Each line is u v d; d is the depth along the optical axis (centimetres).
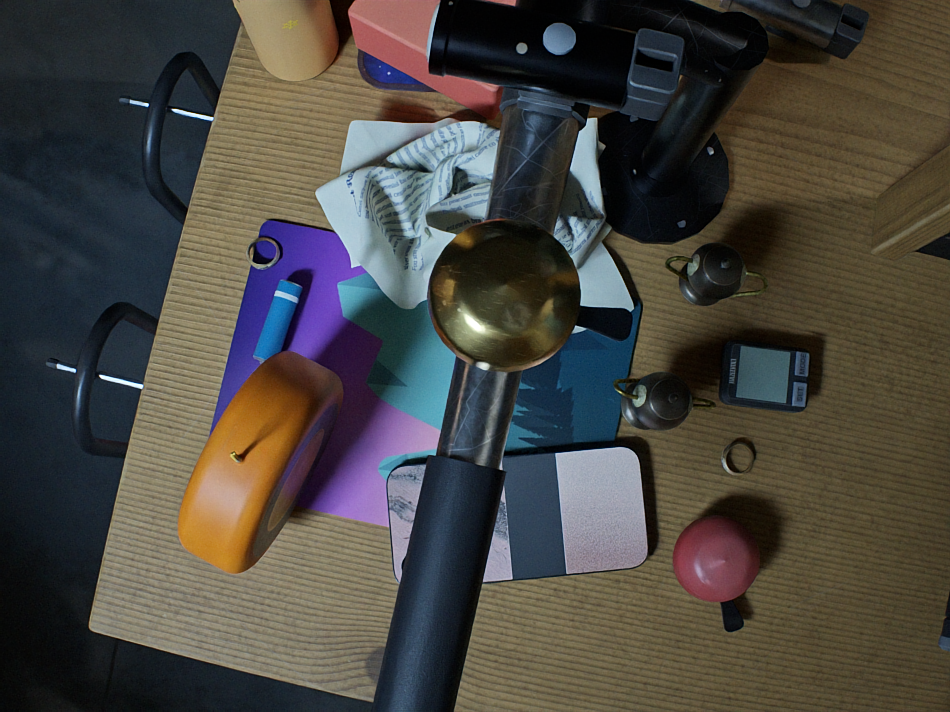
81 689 144.8
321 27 59.0
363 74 64.2
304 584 60.4
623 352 61.8
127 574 60.5
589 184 60.5
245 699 144.5
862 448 61.1
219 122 64.2
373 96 64.3
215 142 64.0
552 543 59.5
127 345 151.4
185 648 60.0
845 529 60.5
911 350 61.9
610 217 62.5
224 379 61.8
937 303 62.3
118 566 60.6
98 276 152.8
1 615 146.3
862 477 60.9
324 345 62.0
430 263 58.5
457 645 38.9
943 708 59.0
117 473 148.9
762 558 60.3
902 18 64.8
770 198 63.2
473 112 64.1
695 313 62.3
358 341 62.0
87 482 148.8
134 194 154.4
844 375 61.7
